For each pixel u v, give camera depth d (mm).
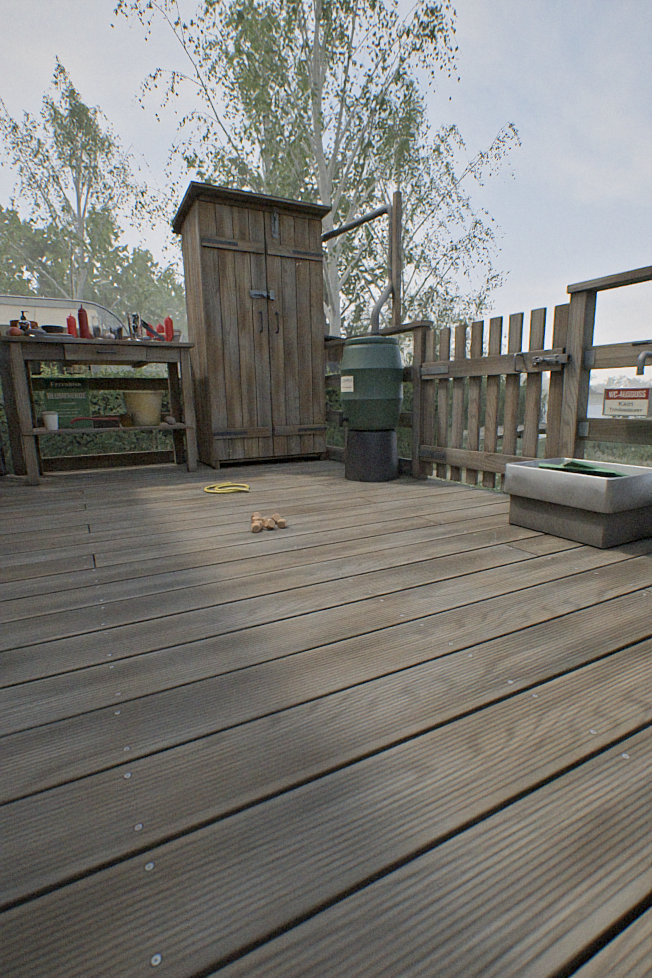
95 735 709
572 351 1896
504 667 866
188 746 683
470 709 753
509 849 520
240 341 3333
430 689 805
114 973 414
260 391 3456
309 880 491
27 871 505
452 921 450
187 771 637
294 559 1472
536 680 825
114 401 5460
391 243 2885
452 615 1075
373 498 2333
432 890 478
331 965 417
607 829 541
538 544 1571
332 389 6981
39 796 601
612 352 1782
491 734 697
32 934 446
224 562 1463
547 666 866
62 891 485
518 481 1738
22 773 639
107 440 5514
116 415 3553
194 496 2466
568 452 1957
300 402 3615
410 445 7963
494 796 589
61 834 547
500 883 484
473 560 1431
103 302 32817
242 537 1715
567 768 637
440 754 660
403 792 598
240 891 481
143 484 2851
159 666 892
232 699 788
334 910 461
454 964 416
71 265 19481
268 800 601
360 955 424
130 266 32949
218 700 786
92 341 2897
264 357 3430
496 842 528
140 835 544
